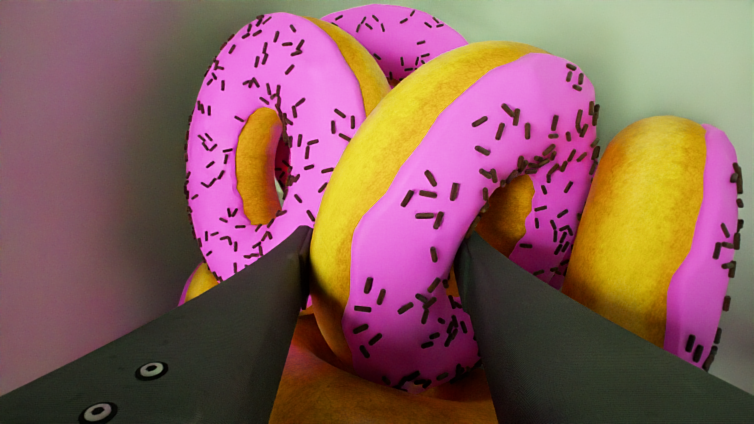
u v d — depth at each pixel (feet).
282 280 0.345
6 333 0.519
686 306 0.348
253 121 0.613
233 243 0.584
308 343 0.513
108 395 0.221
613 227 0.386
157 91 0.742
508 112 0.361
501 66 0.374
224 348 0.260
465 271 0.391
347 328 0.377
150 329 0.276
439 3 0.885
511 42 0.417
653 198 0.379
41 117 0.564
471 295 0.380
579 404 0.218
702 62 0.555
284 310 0.332
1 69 0.497
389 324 0.376
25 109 0.540
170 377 0.234
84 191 0.653
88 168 0.655
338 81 0.475
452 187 0.345
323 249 0.377
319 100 0.475
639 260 0.366
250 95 0.571
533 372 0.245
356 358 0.396
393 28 0.704
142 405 0.215
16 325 0.533
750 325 0.518
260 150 0.648
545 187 0.482
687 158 0.395
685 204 0.372
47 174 0.590
